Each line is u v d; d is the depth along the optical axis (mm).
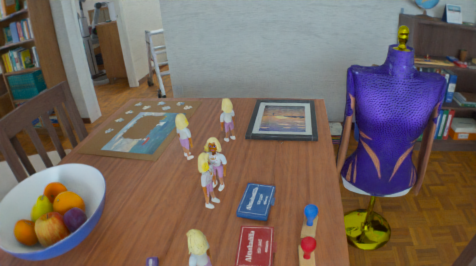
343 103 2294
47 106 977
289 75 2254
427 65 1697
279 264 484
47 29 2227
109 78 3900
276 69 2247
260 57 2218
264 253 492
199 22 2148
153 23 4050
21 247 458
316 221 545
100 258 499
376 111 997
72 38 2424
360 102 1050
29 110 891
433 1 1535
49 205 520
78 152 854
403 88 968
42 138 2600
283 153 797
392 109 983
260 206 600
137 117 1053
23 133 2745
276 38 2123
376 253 1290
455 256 1173
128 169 768
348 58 2104
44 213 509
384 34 1959
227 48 2222
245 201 617
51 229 464
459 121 1997
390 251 1286
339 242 515
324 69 2181
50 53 2312
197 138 898
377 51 2034
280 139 856
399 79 968
